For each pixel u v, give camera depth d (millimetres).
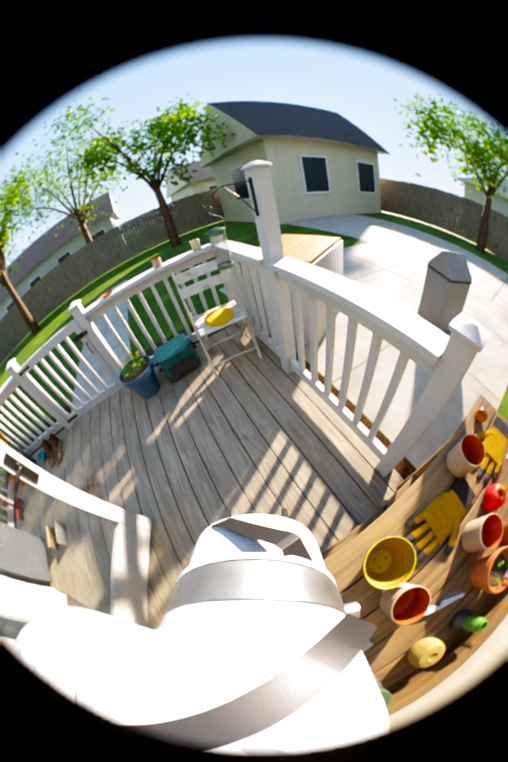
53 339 1311
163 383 2007
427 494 384
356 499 1138
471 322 396
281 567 66
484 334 384
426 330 581
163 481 1404
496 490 282
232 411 1673
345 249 3505
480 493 336
